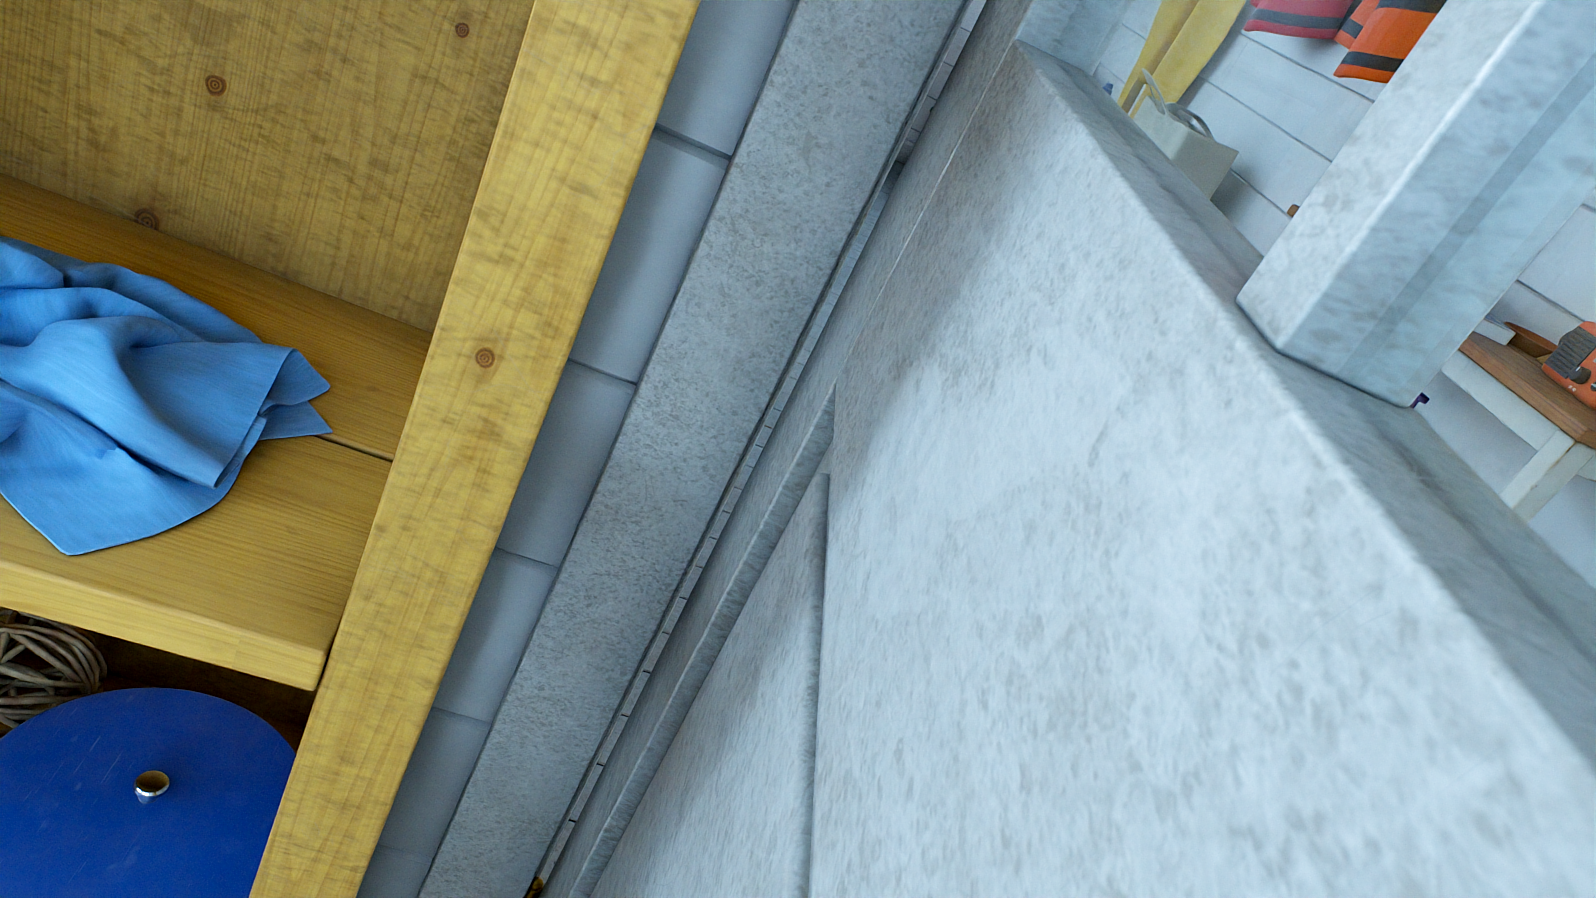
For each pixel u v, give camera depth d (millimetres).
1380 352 172
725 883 360
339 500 458
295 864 443
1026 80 384
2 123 539
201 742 616
